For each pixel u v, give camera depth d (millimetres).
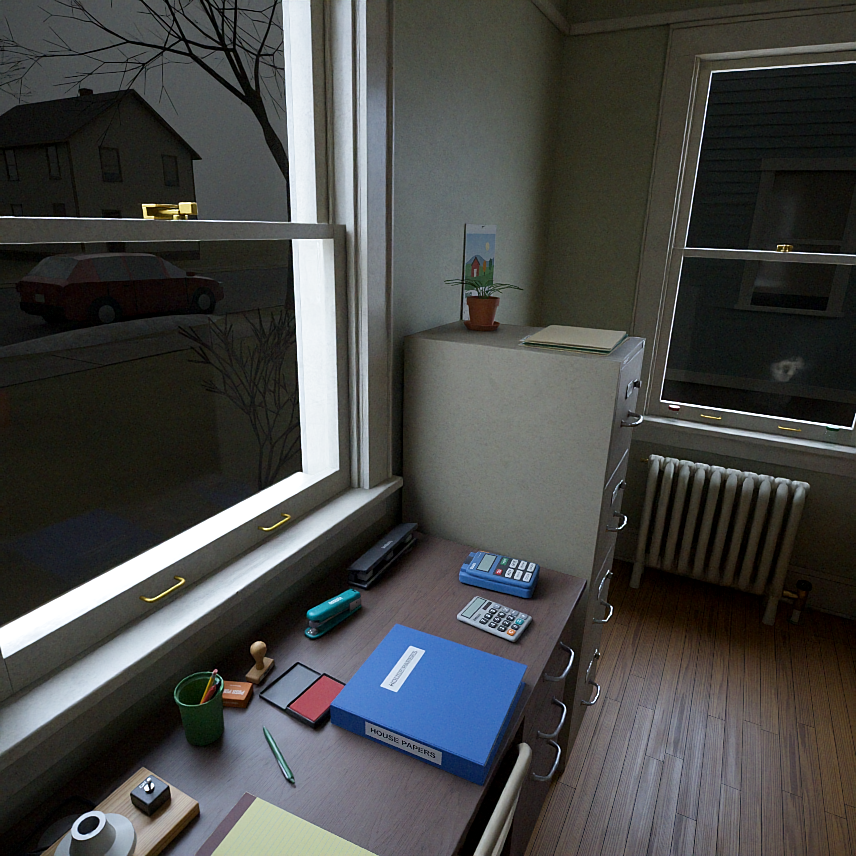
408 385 1714
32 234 830
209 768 979
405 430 1763
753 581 2620
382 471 1734
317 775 973
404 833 881
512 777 945
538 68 2328
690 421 2764
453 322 1936
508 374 1557
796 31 2149
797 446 2499
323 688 1140
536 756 1460
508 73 2082
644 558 2818
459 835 880
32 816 887
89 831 818
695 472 2591
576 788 1792
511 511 1669
